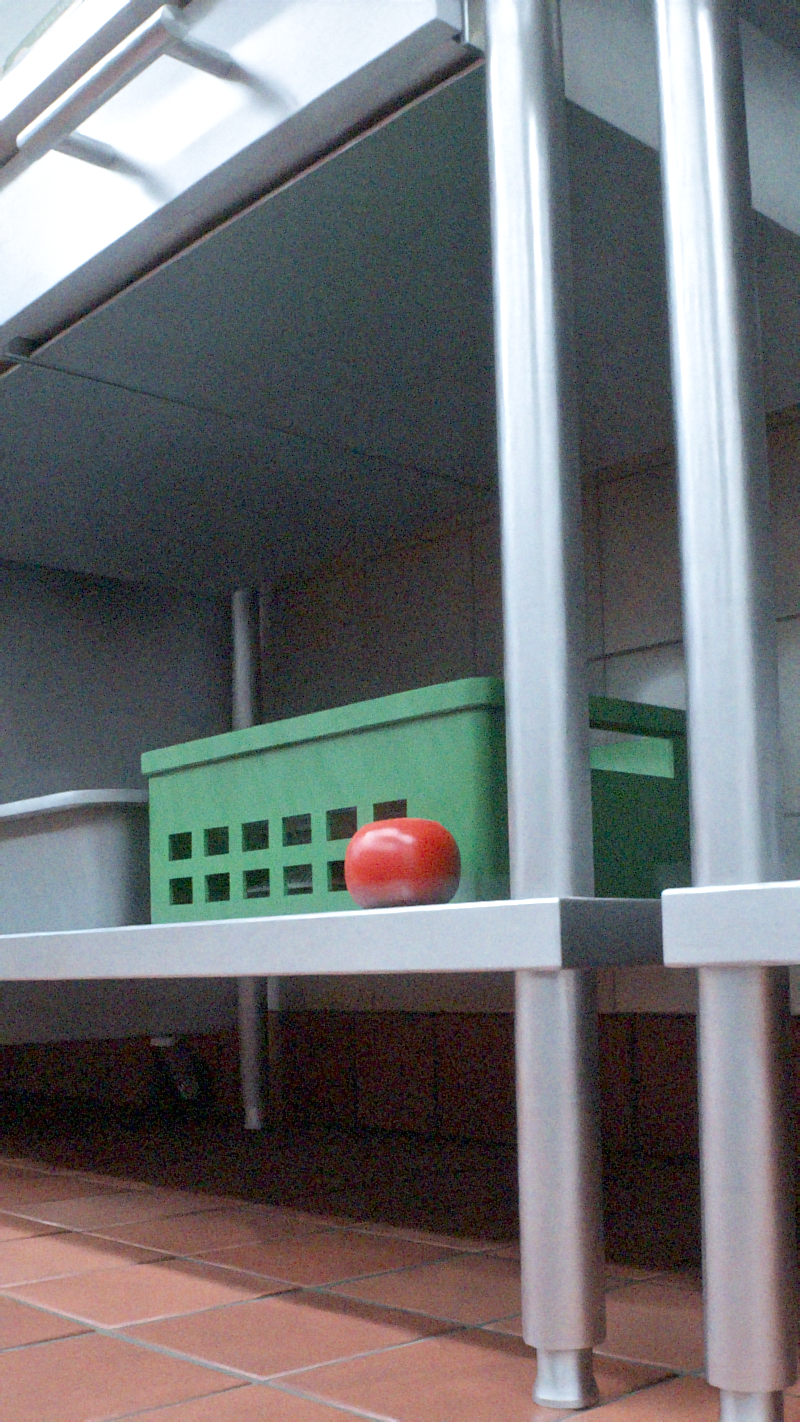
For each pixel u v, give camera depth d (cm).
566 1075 68.9
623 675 159.6
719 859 61.7
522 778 69.9
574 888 69.4
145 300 104.1
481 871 89.9
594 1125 69.6
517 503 70.2
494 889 90.0
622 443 137.8
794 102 97.6
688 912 62.2
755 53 94.4
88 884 128.2
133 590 193.3
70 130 91.7
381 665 188.7
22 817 133.2
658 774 115.5
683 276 62.8
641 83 85.0
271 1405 70.3
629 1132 158.9
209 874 111.0
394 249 97.9
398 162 86.5
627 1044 159.1
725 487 61.9
